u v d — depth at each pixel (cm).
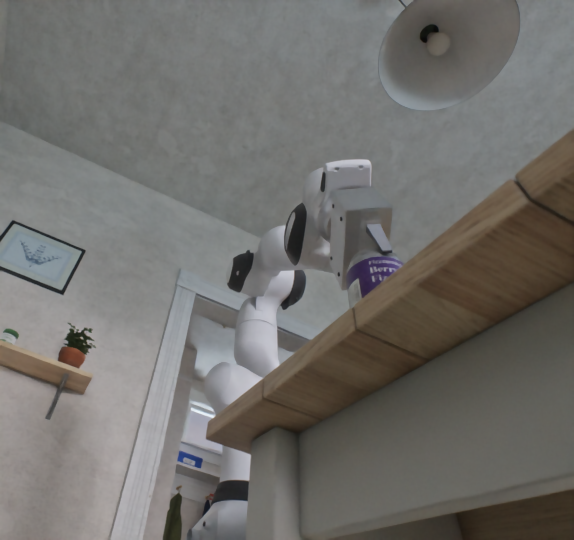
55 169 256.5
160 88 232.7
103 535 146.0
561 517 40.9
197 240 268.1
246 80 221.7
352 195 53.1
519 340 27.5
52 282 203.1
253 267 105.9
